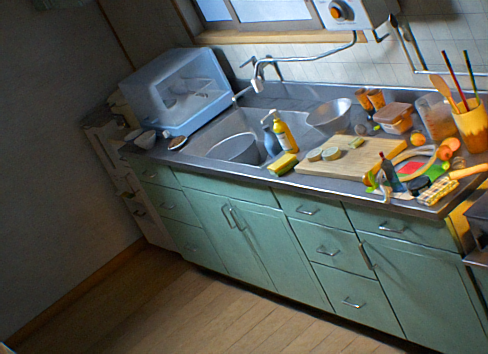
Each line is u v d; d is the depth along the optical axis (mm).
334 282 4146
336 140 3964
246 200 4353
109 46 5893
